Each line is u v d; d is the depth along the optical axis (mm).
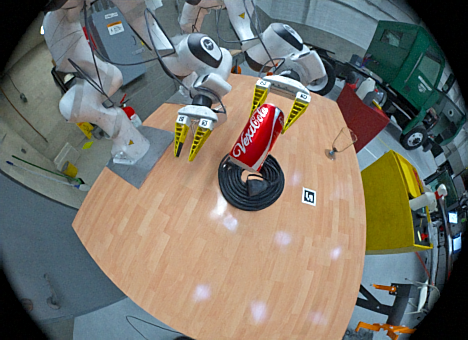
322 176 450
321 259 296
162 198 418
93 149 1811
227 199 384
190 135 572
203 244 344
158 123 636
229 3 194
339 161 487
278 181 393
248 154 190
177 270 300
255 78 940
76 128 1789
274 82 236
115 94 882
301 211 385
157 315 214
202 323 214
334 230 339
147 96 1279
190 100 723
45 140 1034
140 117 1314
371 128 905
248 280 287
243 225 372
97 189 431
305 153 510
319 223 358
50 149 1251
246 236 355
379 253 477
